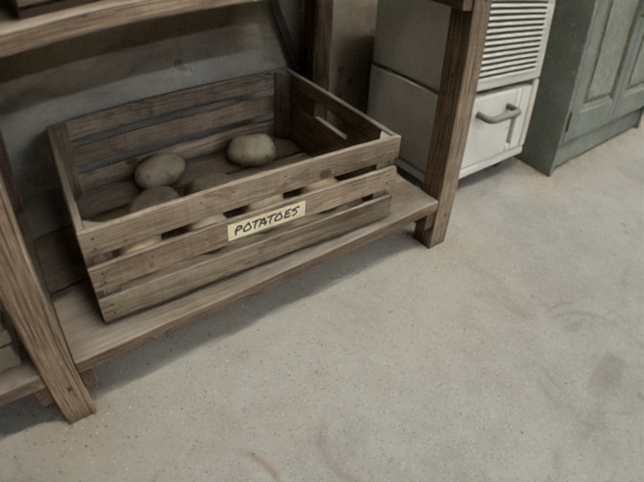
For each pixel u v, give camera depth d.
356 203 0.823
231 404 0.651
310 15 0.962
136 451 0.582
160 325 0.612
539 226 0.998
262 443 0.607
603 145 1.346
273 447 0.603
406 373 0.702
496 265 0.895
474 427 0.630
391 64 0.960
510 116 0.950
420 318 0.788
